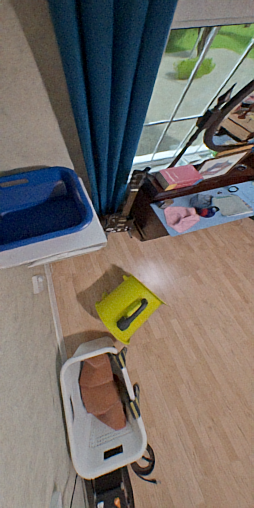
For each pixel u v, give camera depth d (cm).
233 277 132.8
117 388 91.2
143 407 94.6
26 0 28.6
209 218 82.1
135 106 46.8
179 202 87.7
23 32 32.3
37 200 77.0
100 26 27.1
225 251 144.7
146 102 45.3
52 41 34.7
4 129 52.3
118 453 79.1
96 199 109.9
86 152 58.5
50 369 86.5
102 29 27.5
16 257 66.2
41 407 69.9
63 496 63.3
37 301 100.2
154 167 123.6
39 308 99.3
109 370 96.0
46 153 68.4
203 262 139.6
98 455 73.6
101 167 74.0
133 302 93.3
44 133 57.9
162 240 150.9
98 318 118.4
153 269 136.8
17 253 67.1
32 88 42.6
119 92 40.4
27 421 60.5
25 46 34.4
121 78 37.1
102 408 83.7
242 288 128.3
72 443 72.7
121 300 96.1
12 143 58.7
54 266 138.8
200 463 83.9
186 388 98.7
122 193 114.1
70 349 109.0
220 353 107.3
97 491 67.9
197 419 92.0
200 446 86.9
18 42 33.5
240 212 81.4
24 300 87.6
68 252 75.2
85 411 89.3
